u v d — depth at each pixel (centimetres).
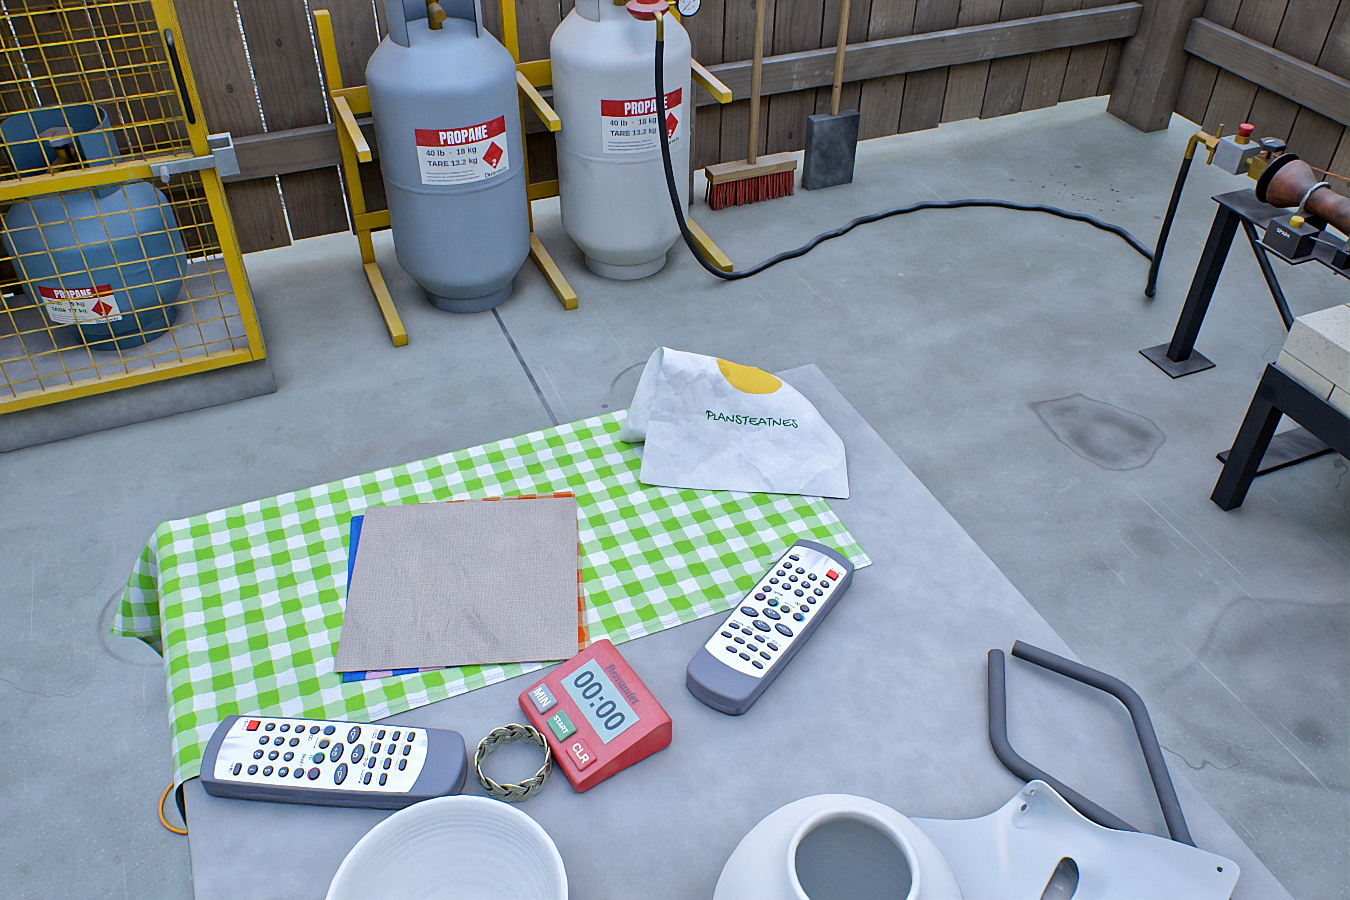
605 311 257.9
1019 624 84.2
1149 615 186.4
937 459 217.5
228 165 196.2
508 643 81.9
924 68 308.3
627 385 235.6
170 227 220.8
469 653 81.1
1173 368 240.8
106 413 220.6
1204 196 305.1
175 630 82.8
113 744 165.2
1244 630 184.0
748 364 241.9
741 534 91.4
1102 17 322.0
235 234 251.7
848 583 86.2
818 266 274.4
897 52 301.6
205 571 87.7
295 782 70.8
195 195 254.9
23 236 207.4
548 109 236.9
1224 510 206.4
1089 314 258.4
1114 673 176.9
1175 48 321.4
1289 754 165.3
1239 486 202.7
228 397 229.1
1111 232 288.9
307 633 82.9
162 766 162.3
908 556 89.7
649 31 231.6
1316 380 181.8
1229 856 69.5
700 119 294.8
